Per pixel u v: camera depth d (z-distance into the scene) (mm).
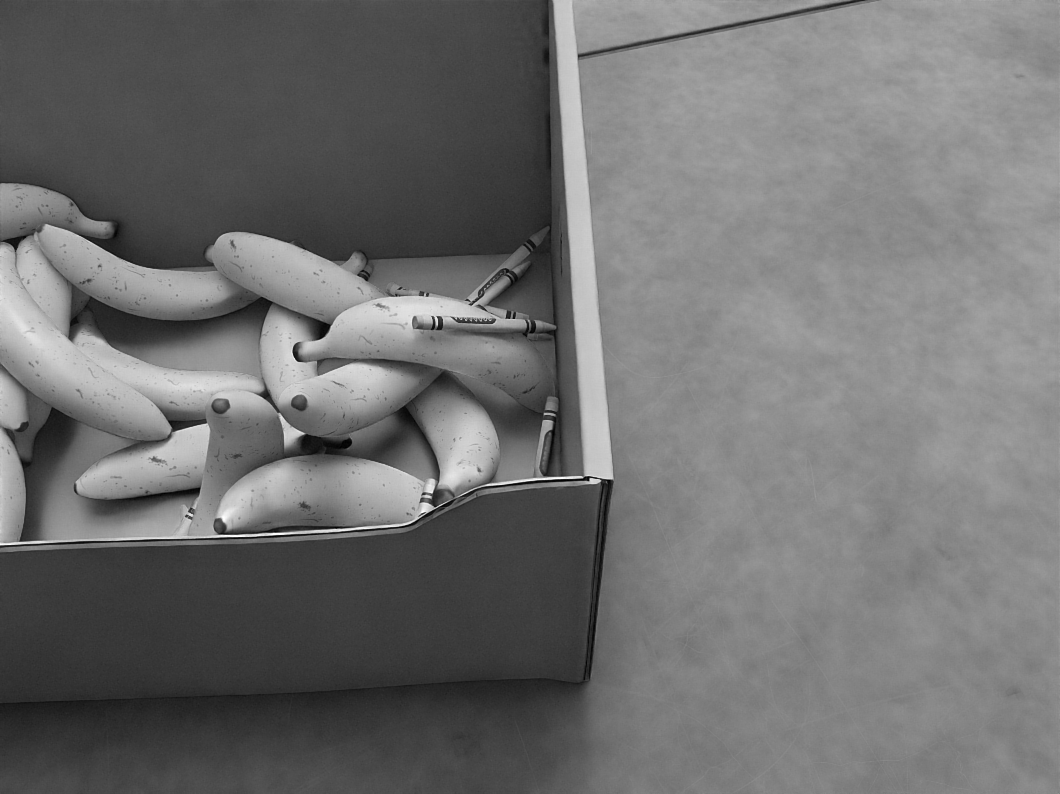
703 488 537
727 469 543
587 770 454
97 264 550
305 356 510
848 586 501
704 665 481
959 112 705
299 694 480
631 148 696
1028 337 588
